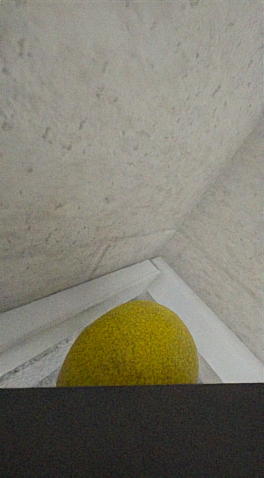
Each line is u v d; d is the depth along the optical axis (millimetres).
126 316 111
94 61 62
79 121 73
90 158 87
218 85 110
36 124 64
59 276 139
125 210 136
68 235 114
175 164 138
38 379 231
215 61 97
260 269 200
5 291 111
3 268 98
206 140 144
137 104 84
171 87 90
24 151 67
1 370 121
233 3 81
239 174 201
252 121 175
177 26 72
